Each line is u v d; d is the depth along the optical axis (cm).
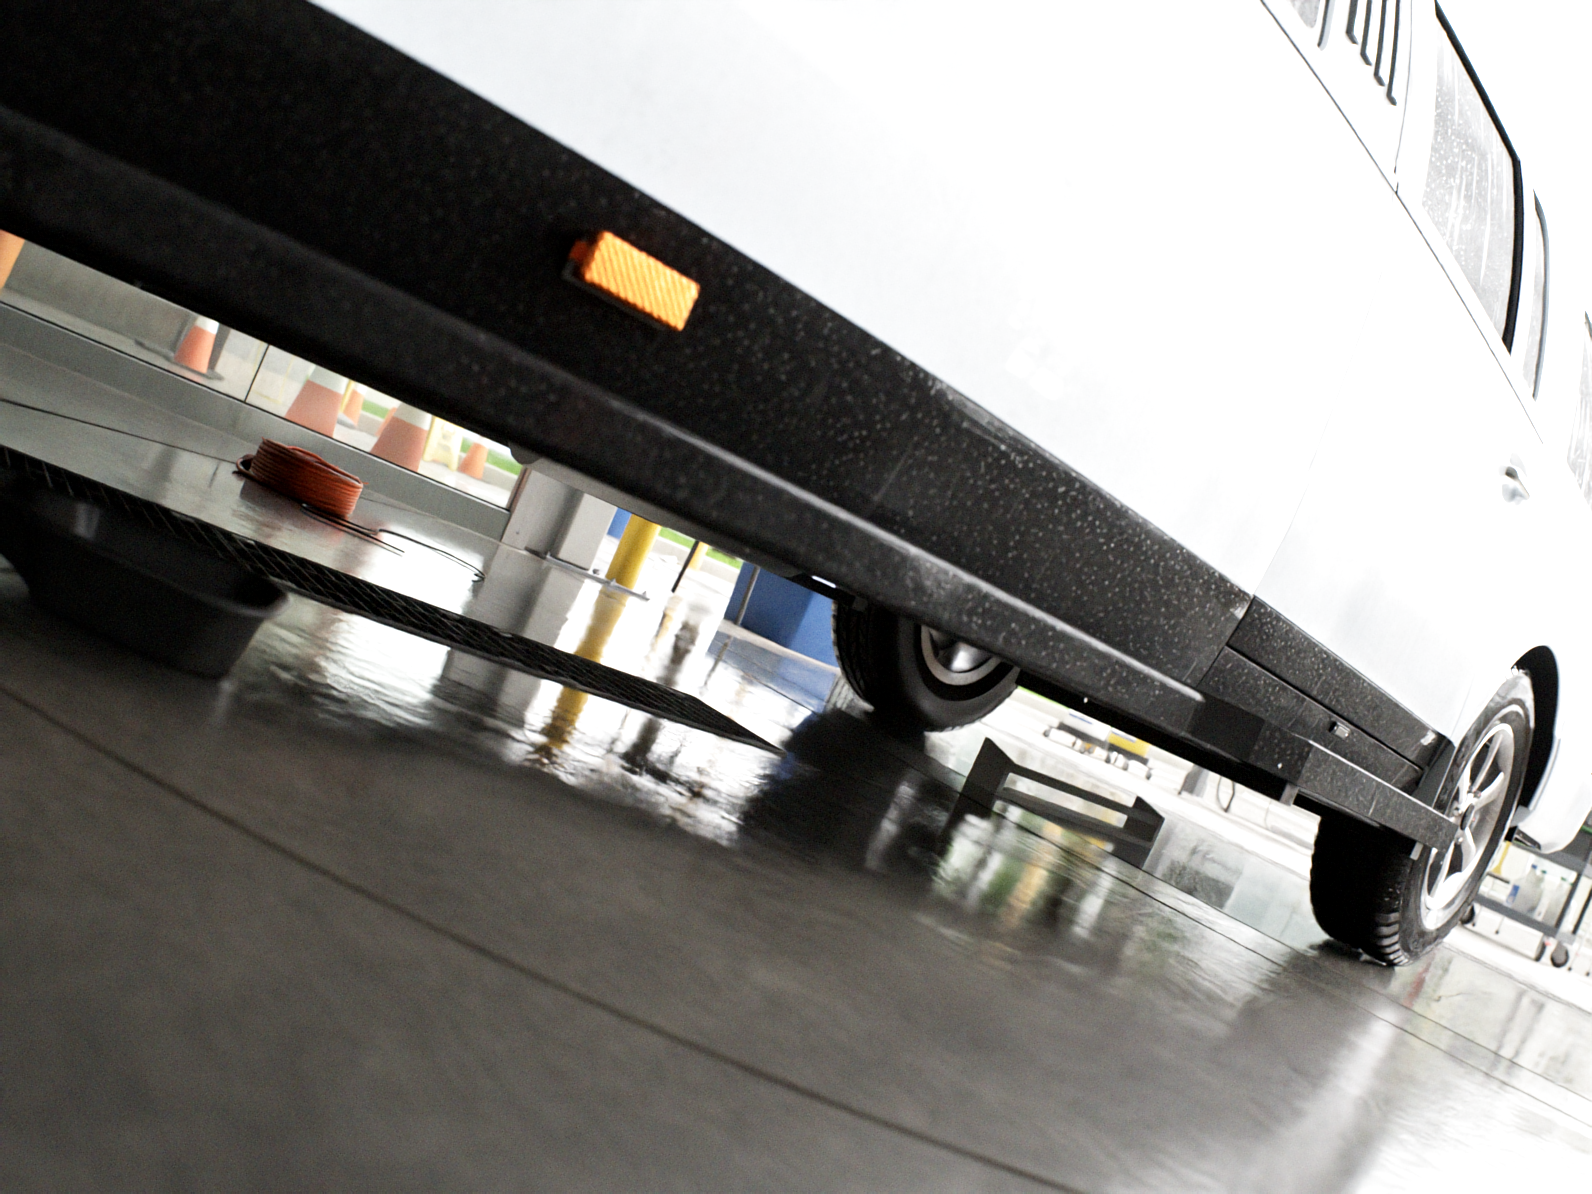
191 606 105.7
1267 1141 104.9
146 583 104.5
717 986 92.1
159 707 95.1
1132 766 963.7
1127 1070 112.6
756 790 183.0
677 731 205.9
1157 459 158.5
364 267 95.7
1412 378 197.8
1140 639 172.7
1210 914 255.1
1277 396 172.3
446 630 201.9
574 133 100.0
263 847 78.2
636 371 113.2
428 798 107.1
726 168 109.1
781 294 117.3
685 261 110.4
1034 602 157.0
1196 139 146.0
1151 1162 88.9
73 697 86.7
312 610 167.1
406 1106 55.3
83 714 84.4
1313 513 186.4
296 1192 44.2
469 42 91.8
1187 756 199.2
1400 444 201.0
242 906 67.9
